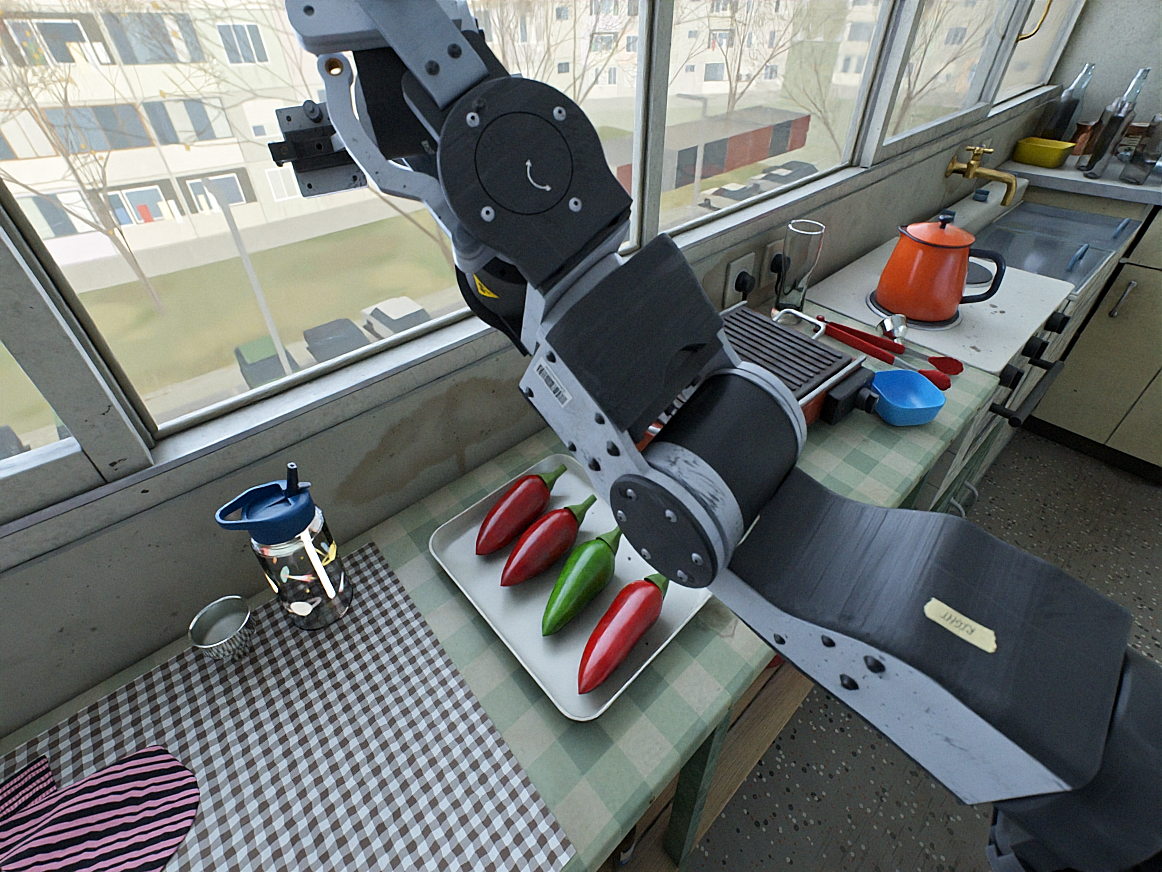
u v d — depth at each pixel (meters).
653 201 0.897
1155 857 0.166
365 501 0.691
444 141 0.197
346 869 0.434
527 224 0.199
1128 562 1.759
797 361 0.833
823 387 0.791
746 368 0.246
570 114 0.207
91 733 0.514
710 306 0.234
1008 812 0.183
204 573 0.586
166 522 0.537
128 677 0.555
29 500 0.472
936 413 0.829
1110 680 0.168
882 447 0.817
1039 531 1.852
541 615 0.602
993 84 1.668
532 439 0.834
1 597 0.476
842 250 1.371
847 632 0.193
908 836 1.202
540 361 0.220
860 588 0.200
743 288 1.057
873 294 1.205
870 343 1.028
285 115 0.332
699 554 0.213
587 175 0.206
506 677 0.552
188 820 0.459
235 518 0.583
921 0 1.140
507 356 0.752
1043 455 2.142
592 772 0.485
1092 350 1.960
